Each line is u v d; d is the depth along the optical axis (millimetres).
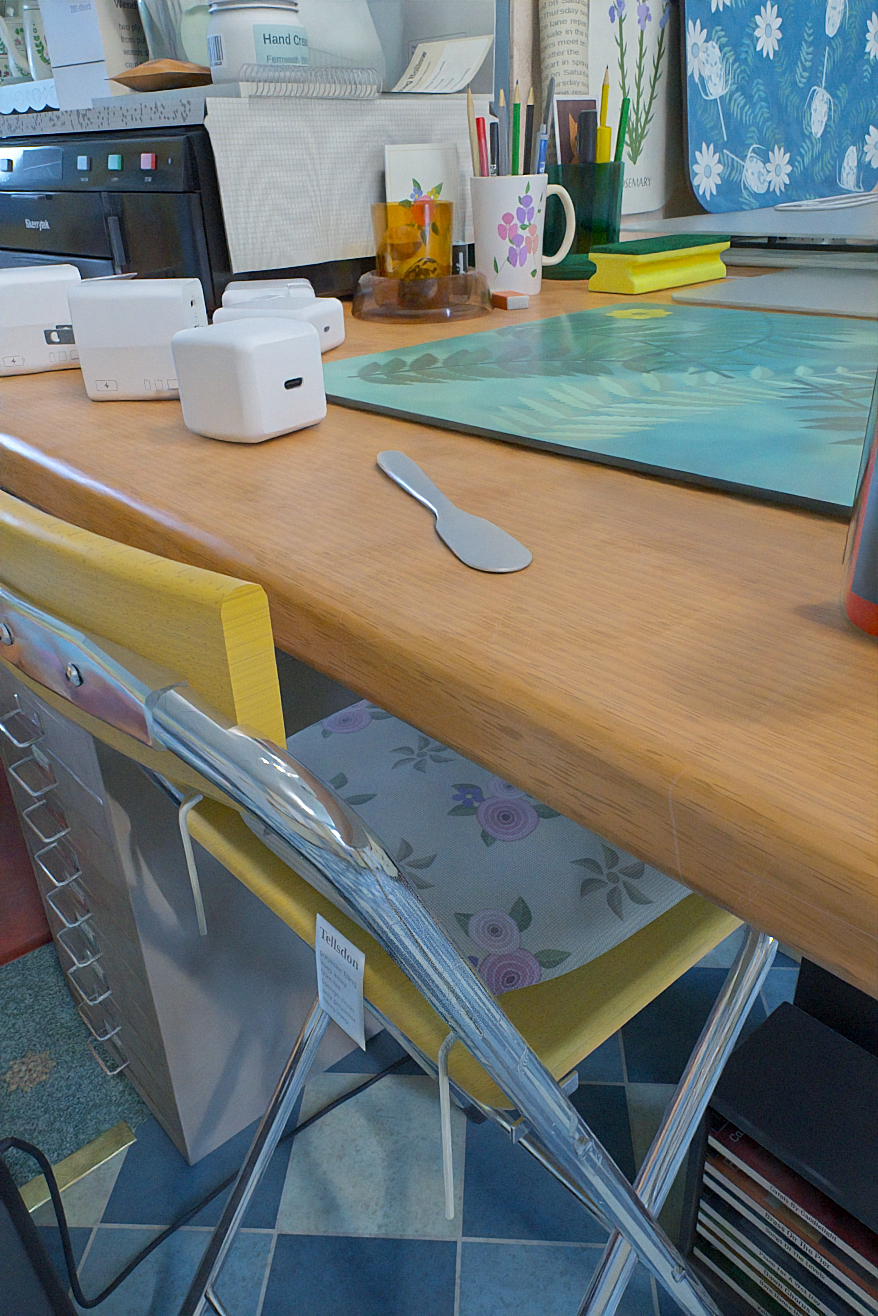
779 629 288
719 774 226
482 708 278
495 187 904
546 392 549
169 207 831
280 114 838
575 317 785
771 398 516
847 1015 956
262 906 1069
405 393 560
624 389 548
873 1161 820
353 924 570
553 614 303
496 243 929
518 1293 996
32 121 977
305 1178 1113
